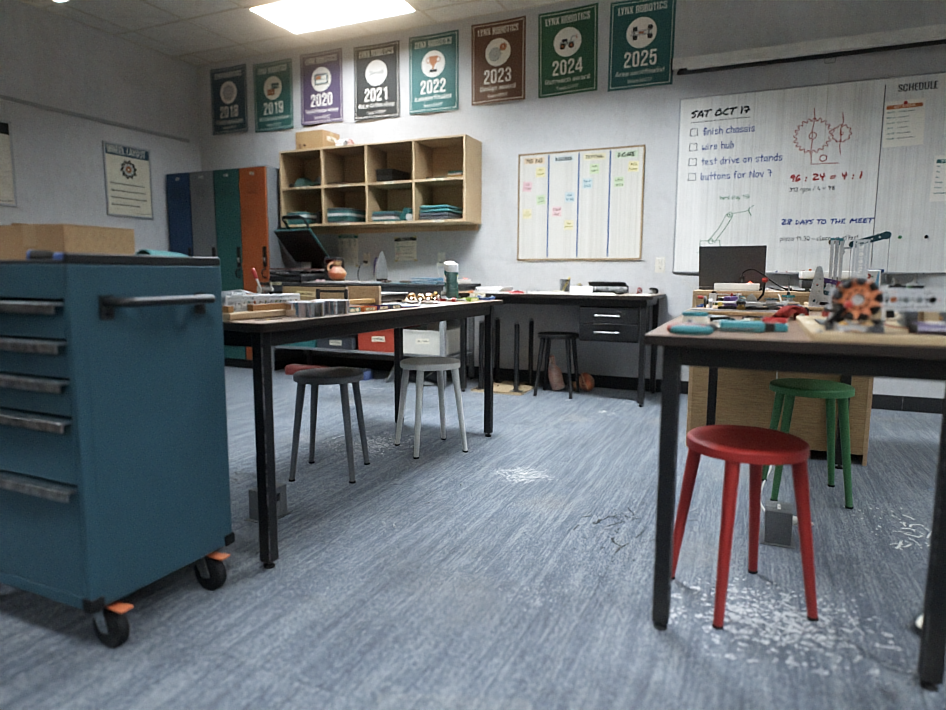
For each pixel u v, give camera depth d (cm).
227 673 140.3
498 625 160.0
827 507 242.2
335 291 244.8
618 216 474.6
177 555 163.2
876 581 183.8
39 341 139.3
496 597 173.8
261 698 132.1
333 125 569.5
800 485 160.6
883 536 215.5
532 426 368.8
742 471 286.1
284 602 170.7
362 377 276.0
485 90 506.5
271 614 164.7
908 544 209.2
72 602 145.4
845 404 239.7
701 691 134.9
